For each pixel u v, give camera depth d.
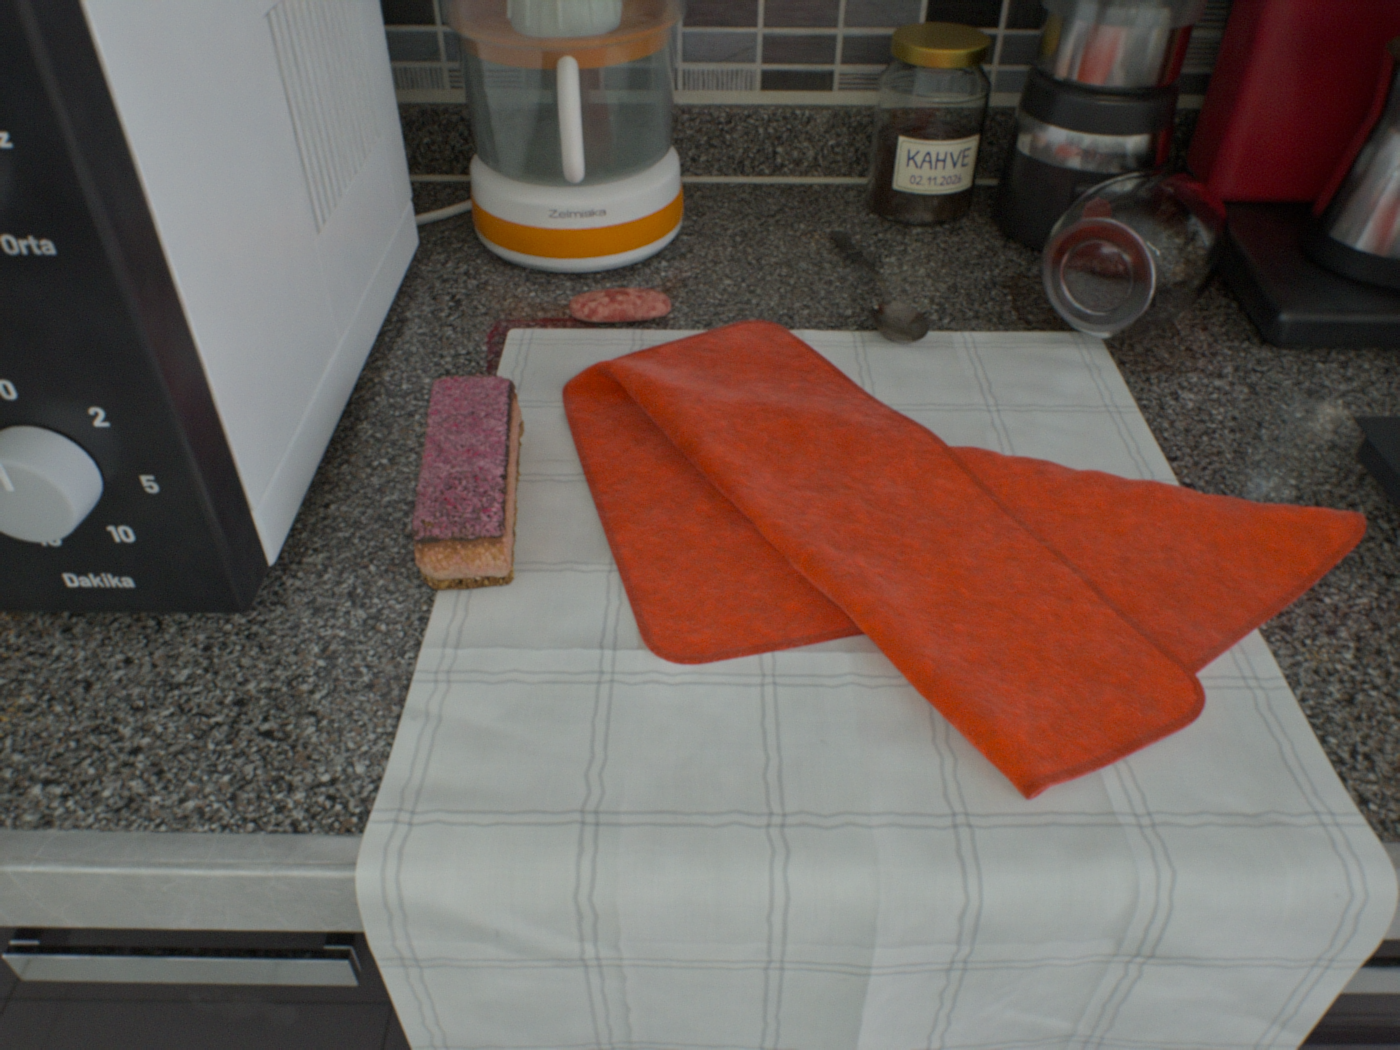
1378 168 0.601
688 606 0.462
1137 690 0.424
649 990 0.403
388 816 0.381
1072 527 0.499
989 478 0.522
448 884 0.366
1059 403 0.586
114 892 0.375
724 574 0.477
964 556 0.480
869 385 0.598
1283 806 0.386
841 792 0.392
